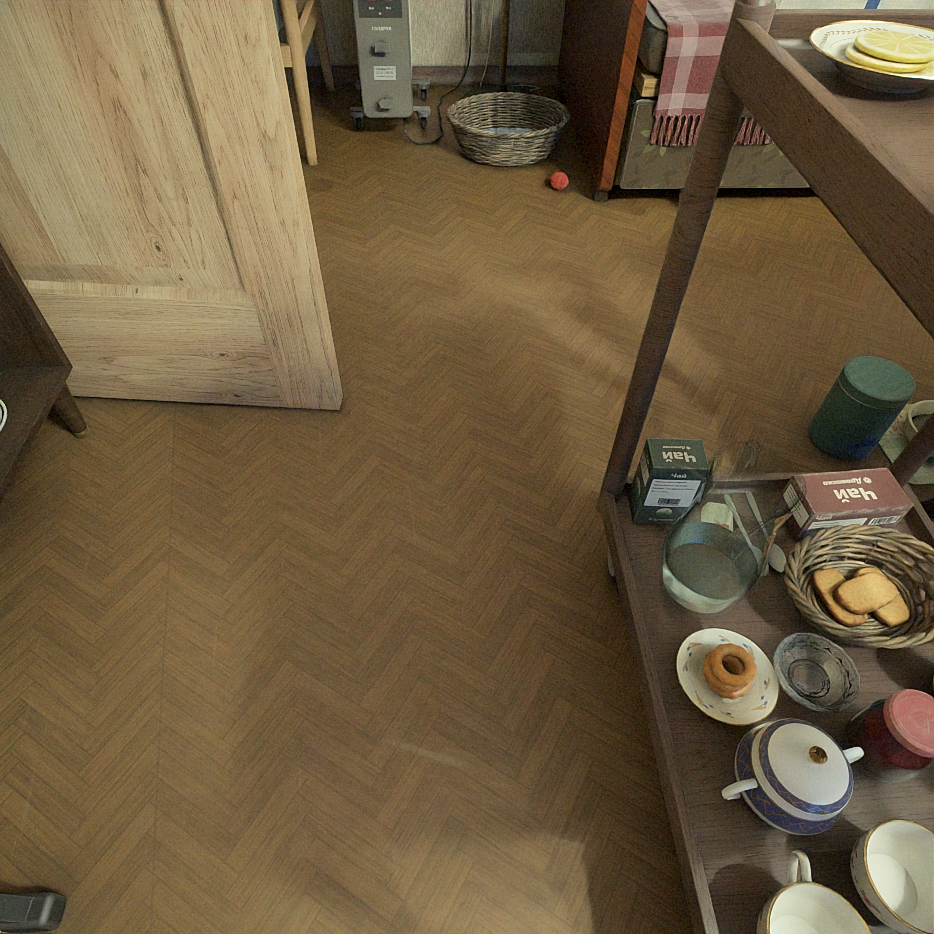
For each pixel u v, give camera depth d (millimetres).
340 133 1995
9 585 962
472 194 1754
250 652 898
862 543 878
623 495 927
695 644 764
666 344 703
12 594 952
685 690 724
